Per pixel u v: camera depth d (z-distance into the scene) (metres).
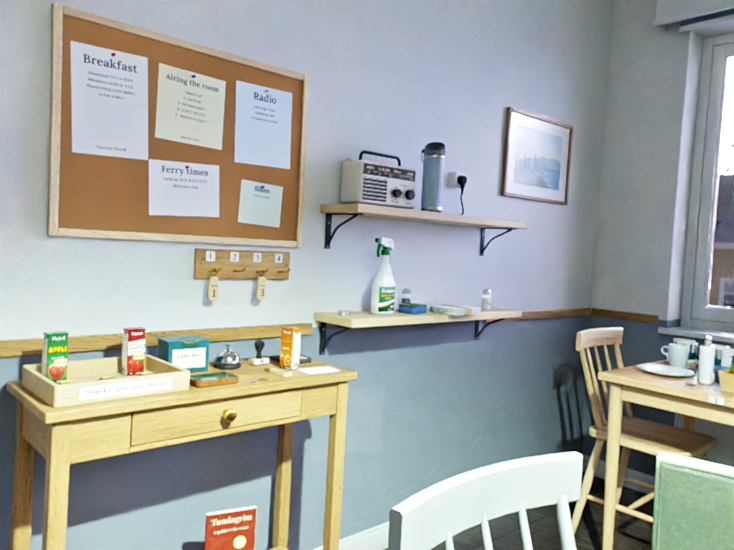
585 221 3.257
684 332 2.966
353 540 2.282
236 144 1.849
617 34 3.266
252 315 1.940
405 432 2.442
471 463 2.739
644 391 2.228
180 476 1.814
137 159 1.658
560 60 2.997
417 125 2.375
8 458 1.514
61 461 1.275
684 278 3.142
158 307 1.735
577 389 3.314
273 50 1.929
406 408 2.438
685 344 2.507
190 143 1.753
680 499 0.669
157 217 1.704
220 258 1.837
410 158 2.362
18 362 1.513
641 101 3.165
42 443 1.331
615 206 3.256
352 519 2.282
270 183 1.938
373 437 2.327
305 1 1.997
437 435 2.573
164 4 1.694
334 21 2.079
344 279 2.181
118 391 1.354
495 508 0.908
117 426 1.350
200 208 1.785
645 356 3.131
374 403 2.319
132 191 1.655
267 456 2.013
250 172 1.888
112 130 1.611
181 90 1.726
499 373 2.837
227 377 1.596
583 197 3.227
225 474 1.914
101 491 1.667
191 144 1.756
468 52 2.545
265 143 1.916
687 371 2.343
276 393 1.619
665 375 2.291
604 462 3.278
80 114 1.558
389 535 0.751
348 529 2.272
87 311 1.610
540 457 0.968
